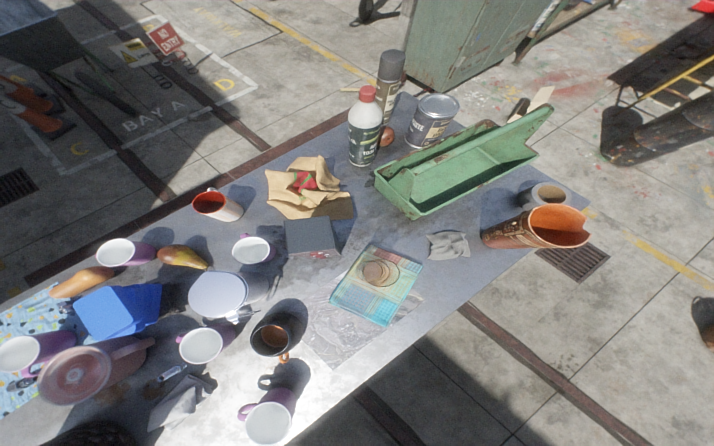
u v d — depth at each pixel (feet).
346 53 6.417
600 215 4.728
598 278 4.303
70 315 1.542
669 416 3.587
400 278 1.573
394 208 1.793
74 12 7.140
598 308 4.126
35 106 5.528
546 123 5.537
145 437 1.321
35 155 5.342
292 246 1.119
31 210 4.869
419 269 1.572
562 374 3.784
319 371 1.425
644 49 6.368
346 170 1.912
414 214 1.572
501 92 5.886
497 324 4.048
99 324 1.163
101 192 5.001
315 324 1.513
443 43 4.516
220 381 1.412
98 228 4.719
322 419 3.610
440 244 1.611
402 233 1.723
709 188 4.912
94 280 1.489
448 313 1.533
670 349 3.898
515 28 4.803
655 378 3.758
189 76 6.165
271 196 1.745
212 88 6.011
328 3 7.200
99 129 5.570
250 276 1.395
